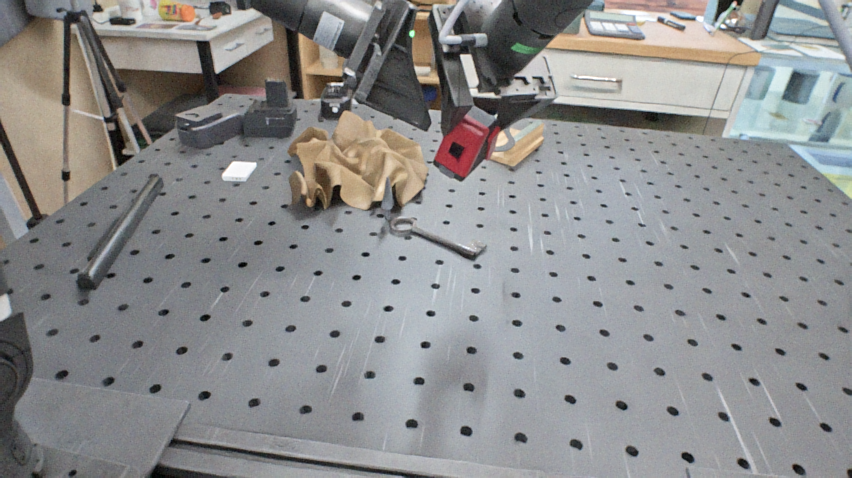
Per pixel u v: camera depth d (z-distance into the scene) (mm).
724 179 951
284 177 865
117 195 790
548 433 467
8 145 1377
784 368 548
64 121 1762
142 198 748
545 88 491
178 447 400
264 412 471
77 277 619
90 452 378
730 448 461
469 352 561
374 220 763
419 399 493
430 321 586
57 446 380
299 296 611
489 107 1743
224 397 483
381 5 464
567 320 598
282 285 627
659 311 619
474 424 472
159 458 382
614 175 934
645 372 535
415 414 478
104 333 543
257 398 485
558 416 484
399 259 693
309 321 576
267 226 736
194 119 920
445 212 793
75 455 364
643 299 637
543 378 522
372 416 474
